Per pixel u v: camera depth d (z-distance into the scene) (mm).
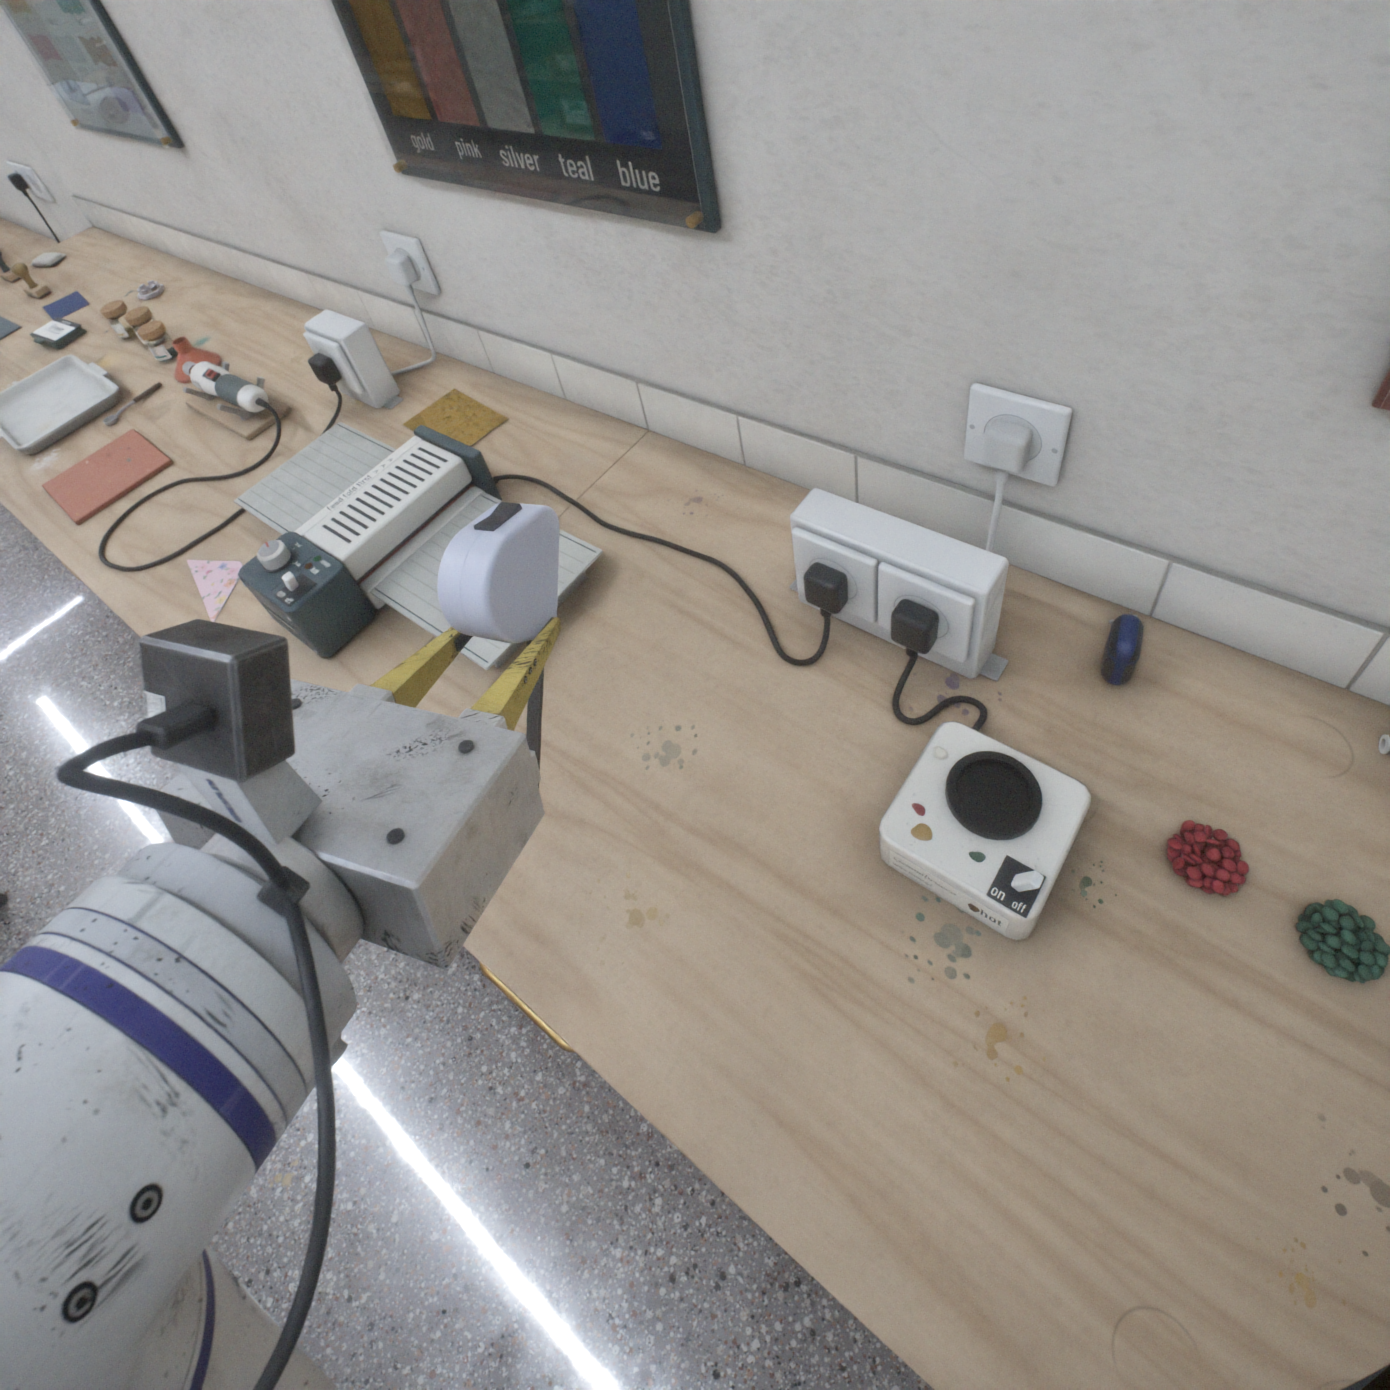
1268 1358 430
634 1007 610
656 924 648
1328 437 558
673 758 745
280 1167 1367
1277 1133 495
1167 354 591
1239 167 490
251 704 257
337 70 990
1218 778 643
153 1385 219
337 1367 1180
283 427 1241
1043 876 572
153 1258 210
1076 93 518
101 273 1807
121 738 233
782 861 664
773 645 803
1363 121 440
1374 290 487
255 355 1413
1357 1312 433
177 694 261
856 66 595
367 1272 1250
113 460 1253
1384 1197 465
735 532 921
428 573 912
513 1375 1141
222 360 1424
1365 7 411
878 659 775
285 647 267
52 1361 187
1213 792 637
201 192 1490
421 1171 1326
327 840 295
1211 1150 496
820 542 733
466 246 1068
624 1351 1137
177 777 330
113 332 1586
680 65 673
